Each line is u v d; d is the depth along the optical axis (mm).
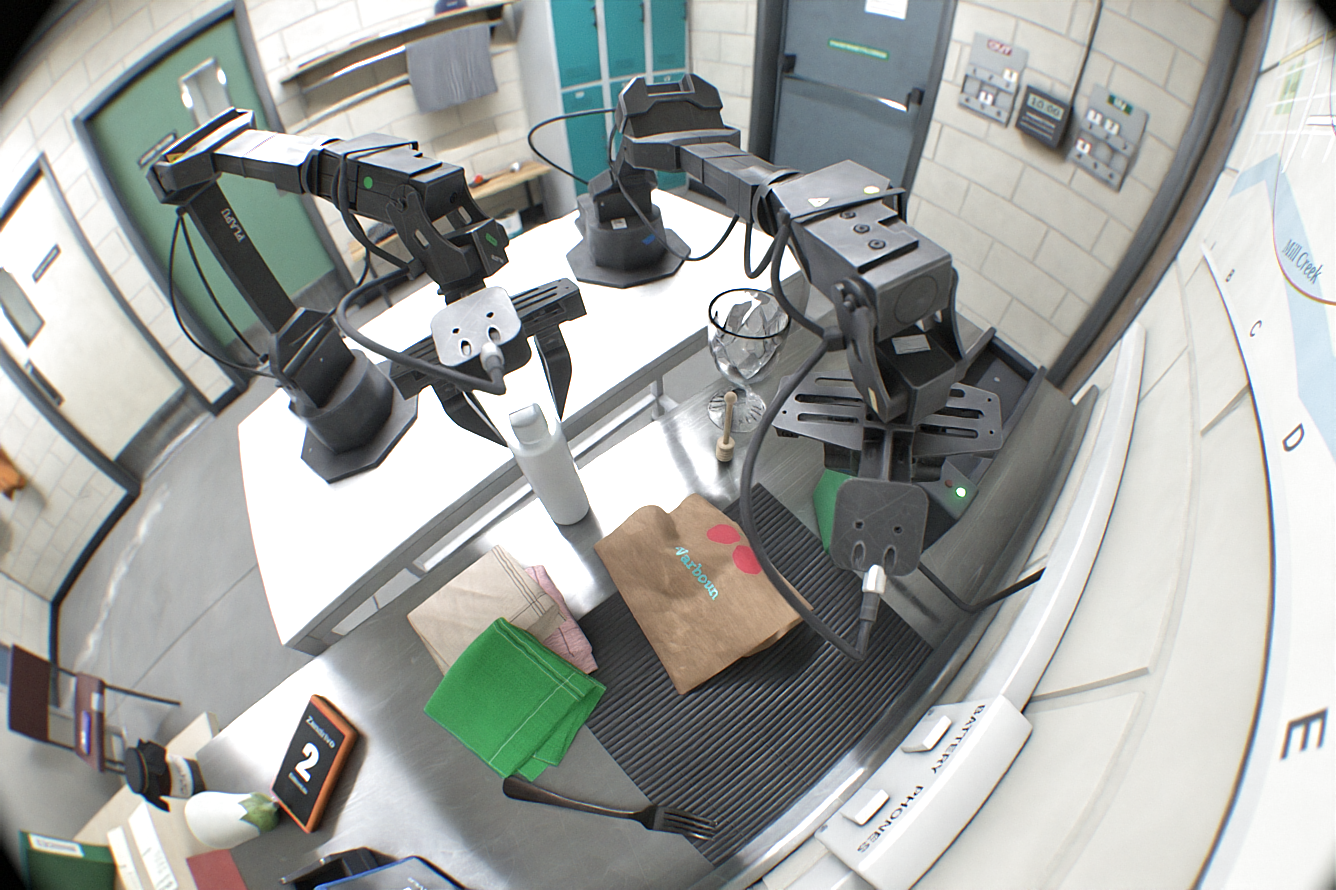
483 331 209
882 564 205
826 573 444
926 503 197
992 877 98
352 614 1252
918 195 1679
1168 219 737
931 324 210
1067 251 1256
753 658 399
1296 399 68
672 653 388
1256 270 121
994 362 614
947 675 329
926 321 213
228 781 264
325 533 435
